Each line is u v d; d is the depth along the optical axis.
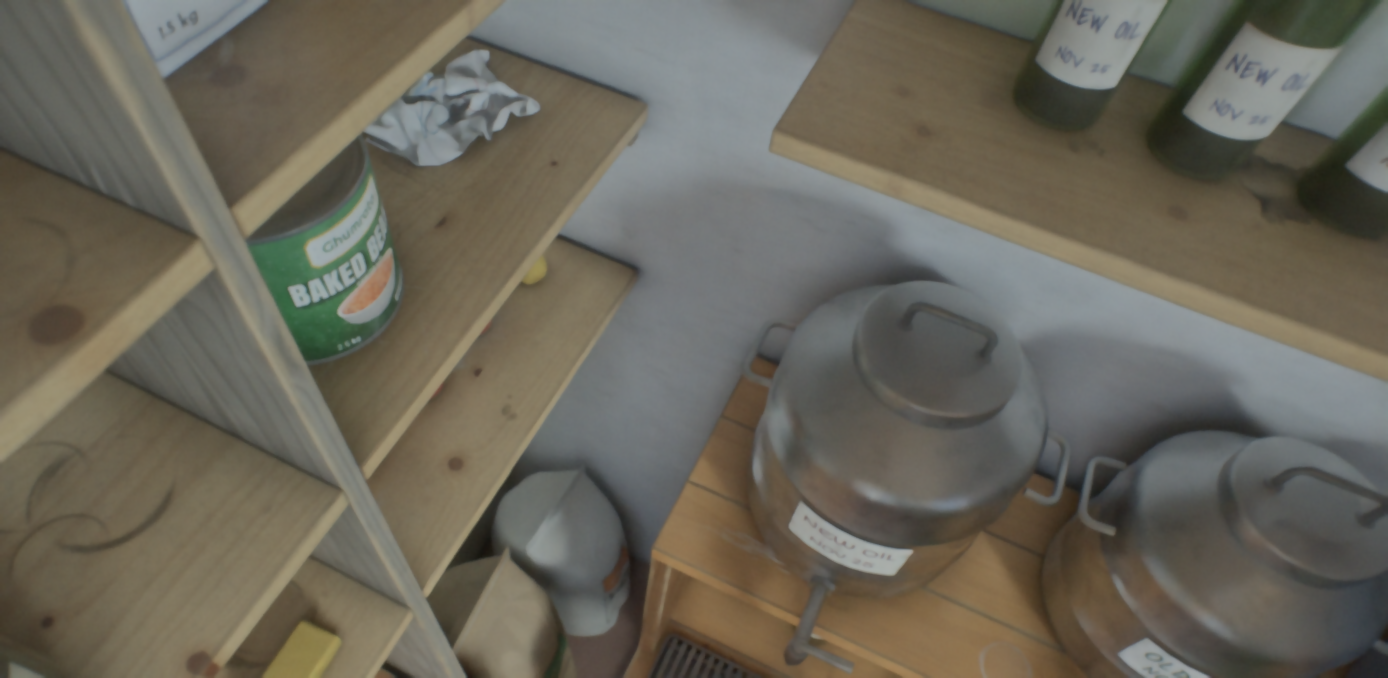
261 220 0.435
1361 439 0.849
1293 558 0.705
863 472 0.760
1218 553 0.748
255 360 0.500
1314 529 0.716
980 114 0.630
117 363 0.646
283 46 0.489
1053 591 0.940
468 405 1.002
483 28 0.950
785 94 0.841
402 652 1.113
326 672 0.817
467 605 1.419
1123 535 0.815
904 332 0.766
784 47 0.802
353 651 0.830
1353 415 0.832
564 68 0.942
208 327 0.493
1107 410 0.972
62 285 0.379
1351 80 0.617
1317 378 0.818
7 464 0.621
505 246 0.781
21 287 0.377
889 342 0.760
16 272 0.381
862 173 0.596
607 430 1.561
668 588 1.108
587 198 1.093
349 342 0.690
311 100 0.463
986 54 0.676
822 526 0.844
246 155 0.435
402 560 0.787
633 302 1.222
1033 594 0.983
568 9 0.878
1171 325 0.845
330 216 0.591
